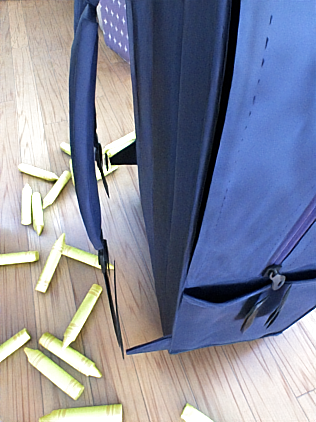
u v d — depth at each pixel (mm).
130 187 534
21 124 661
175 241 152
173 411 320
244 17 57
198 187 98
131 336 370
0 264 427
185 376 341
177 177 120
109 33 865
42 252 449
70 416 304
